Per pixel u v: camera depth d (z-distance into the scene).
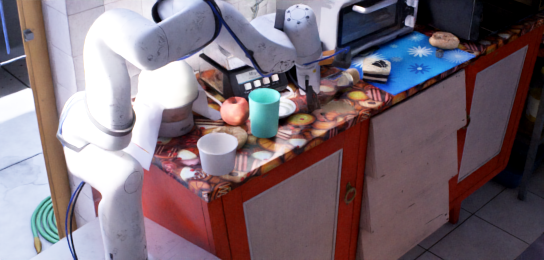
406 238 2.273
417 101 2.022
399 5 2.137
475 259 2.618
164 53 1.291
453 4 2.200
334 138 1.824
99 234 1.712
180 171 1.602
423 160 2.174
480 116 2.412
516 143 3.218
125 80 1.350
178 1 1.337
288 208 1.811
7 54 3.510
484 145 2.533
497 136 2.587
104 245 1.539
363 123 1.892
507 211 2.868
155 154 1.659
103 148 1.407
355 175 1.968
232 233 1.679
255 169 1.619
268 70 1.535
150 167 1.711
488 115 2.456
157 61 1.290
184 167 1.616
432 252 2.652
